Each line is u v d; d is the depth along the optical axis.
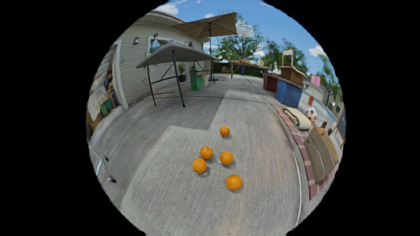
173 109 0.912
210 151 0.395
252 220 0.138
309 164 0.244
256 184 0.285
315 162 0.197
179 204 0.212
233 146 0.483
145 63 0.555
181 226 0.114
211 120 0.703
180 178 0.322
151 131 0.597
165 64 2.404
